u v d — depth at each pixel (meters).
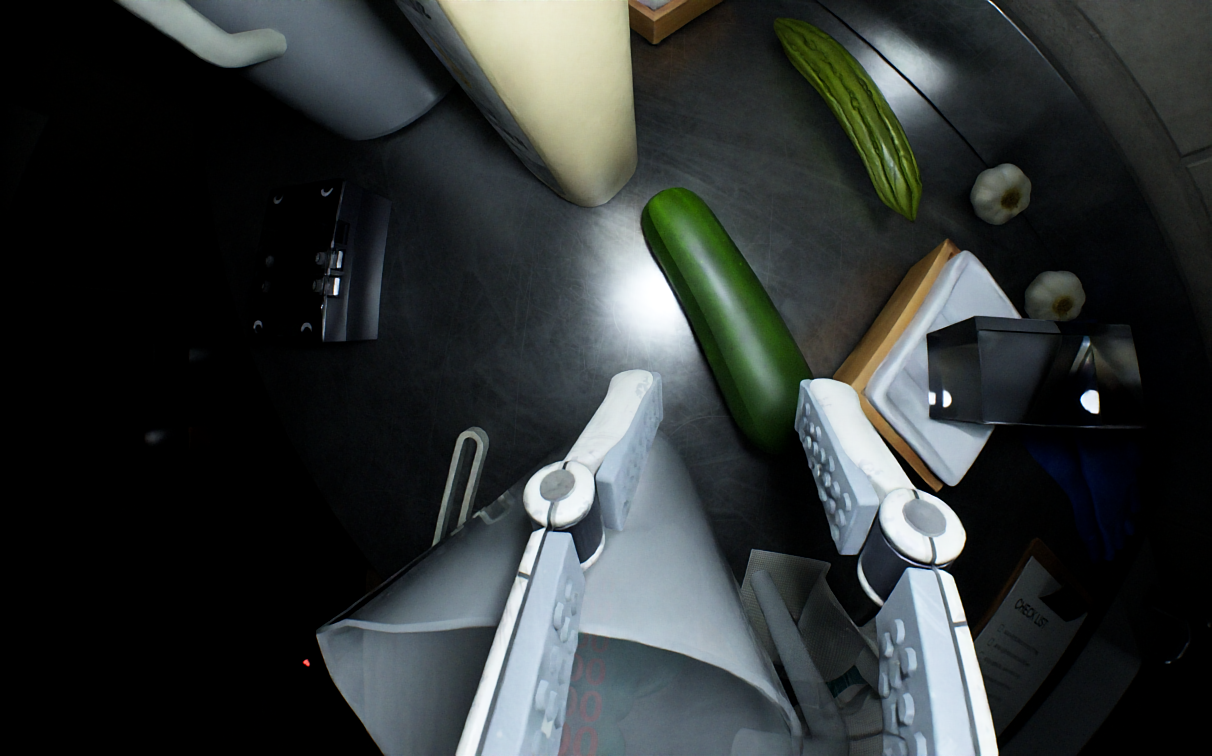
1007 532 0.153
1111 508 0.140
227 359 0.611
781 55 0.215
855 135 0.184
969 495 0.160
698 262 0.140
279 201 0.136
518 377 0.166
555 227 0.183
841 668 0.100
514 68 0.071
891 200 0.178
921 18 0.176
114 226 0.312
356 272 0.152
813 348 0.176
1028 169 0.178
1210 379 0.094
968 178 0.205
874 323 0.173
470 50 0.066
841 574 0.149
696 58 0.210
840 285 0.183
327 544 0.817
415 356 0.165
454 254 0.177
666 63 0.208
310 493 0.854
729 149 0.197
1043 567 0.143
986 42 0.151
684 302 0.150
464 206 0.183
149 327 0.403
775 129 0.202
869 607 0.144
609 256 0.181
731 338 0.132
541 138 0.106
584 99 0.095
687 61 0.209
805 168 0.197
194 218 0.512
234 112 0.192
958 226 0.196
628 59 0.102
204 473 0.669
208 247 0.590
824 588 0.120
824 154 0.200
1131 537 0.145
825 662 0.101
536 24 0.061
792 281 0.183
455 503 0.150
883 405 0.125
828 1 0.222
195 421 0.612
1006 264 0.193
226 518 0.764
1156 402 0.143
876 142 0.172
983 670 0.123
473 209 0.183
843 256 0.187
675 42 0.212
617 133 0.130
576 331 0.172
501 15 0.055
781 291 0.181
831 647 0.102
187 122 0.385
